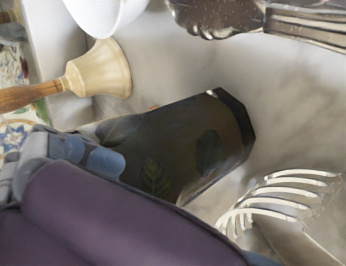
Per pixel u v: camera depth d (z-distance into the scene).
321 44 0.109
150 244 0.061
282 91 0.196
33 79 0.426
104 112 0.483
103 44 0.357
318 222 0.162
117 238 0.062
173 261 0.059
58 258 0.064
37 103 0.457
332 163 0.187
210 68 0.242
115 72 0.354
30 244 0.066
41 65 0.405
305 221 0.160
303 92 0.184
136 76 0.348
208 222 0.349
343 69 0.159
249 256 0.068
